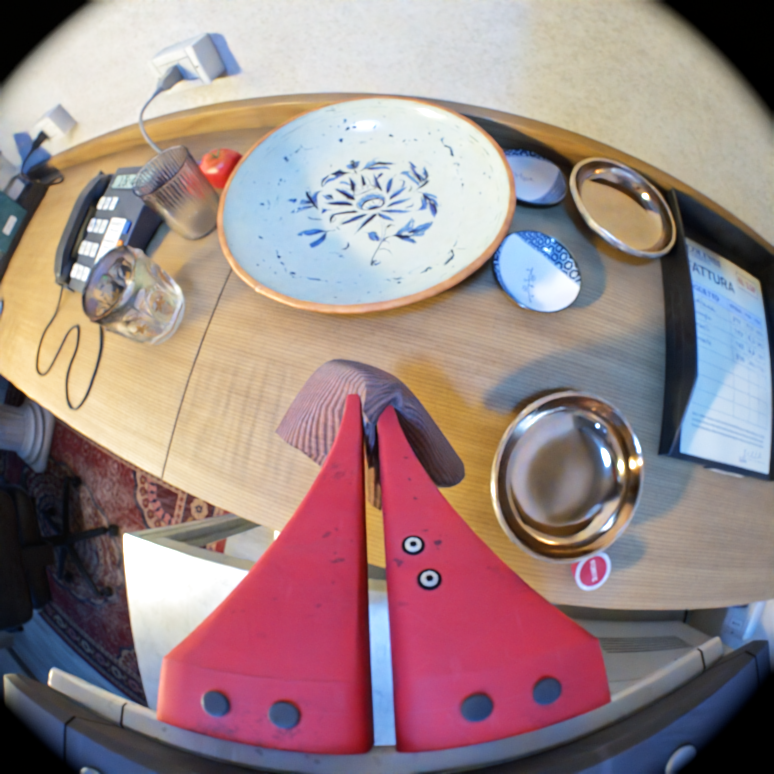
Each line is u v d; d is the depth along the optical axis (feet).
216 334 1.281
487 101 1.161
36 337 1.461
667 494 0.983
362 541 0.207
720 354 1.017
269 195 1.284
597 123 1.026
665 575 0.919
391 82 1.193
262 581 0.174
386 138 1.299
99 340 1.348
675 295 1.023
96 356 1.351
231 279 1.322
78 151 1.649
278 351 1.237
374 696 1.203
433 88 1.175
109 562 4.129
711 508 0.935
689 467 0.986
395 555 0.189
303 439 0.379
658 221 1.079
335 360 0.457
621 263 1.163
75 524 4.312
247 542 4.020
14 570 2.115
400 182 1.279
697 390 1.010
